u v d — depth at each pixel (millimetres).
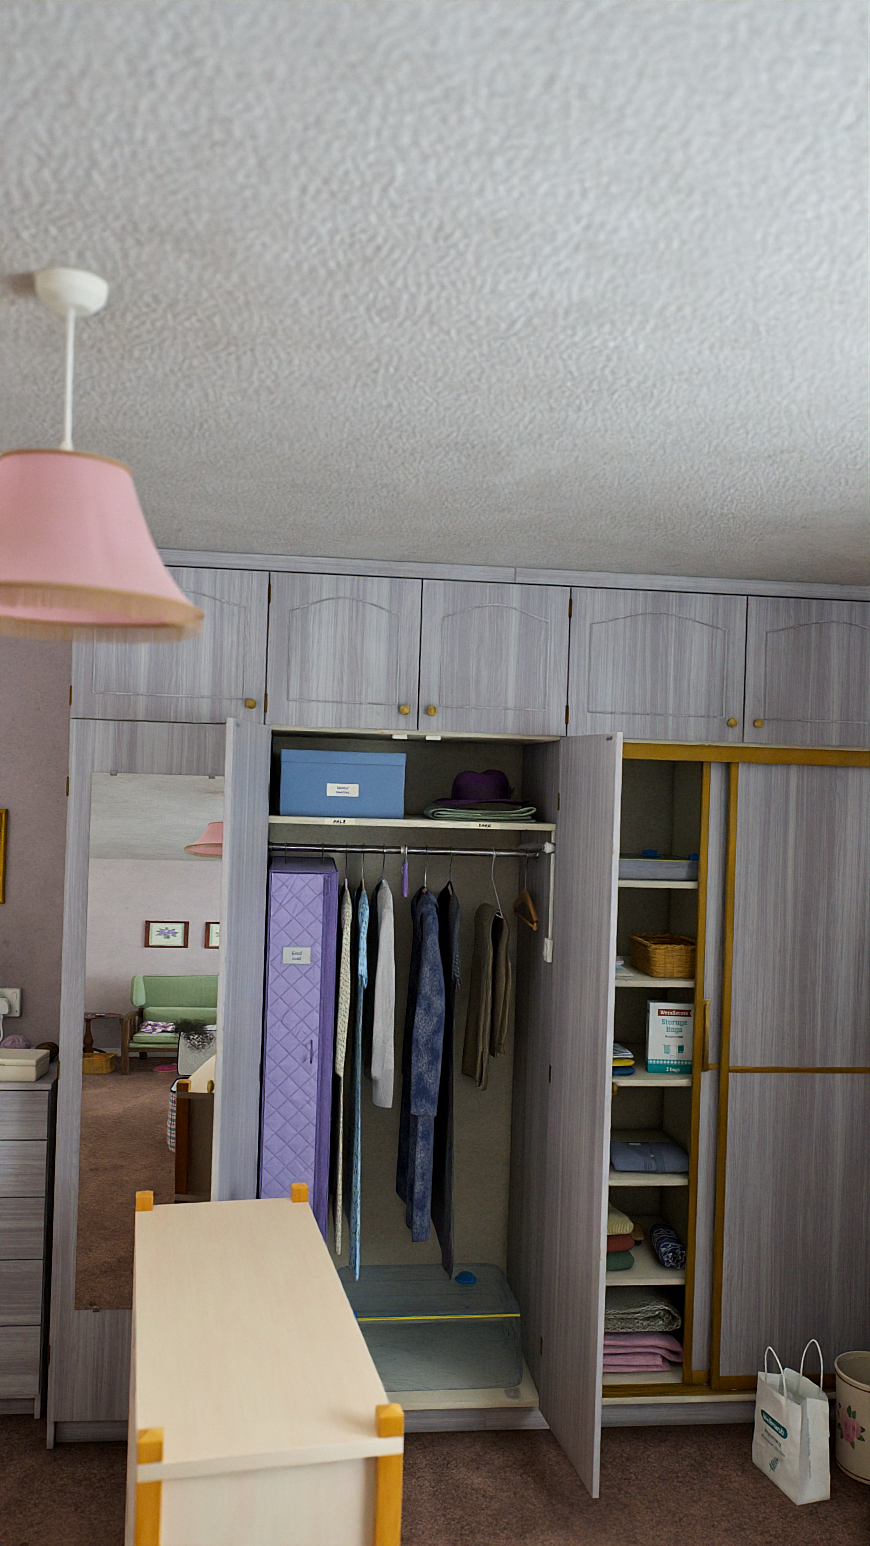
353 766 3361
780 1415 3088
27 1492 2974
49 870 3751
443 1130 3505
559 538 2897
